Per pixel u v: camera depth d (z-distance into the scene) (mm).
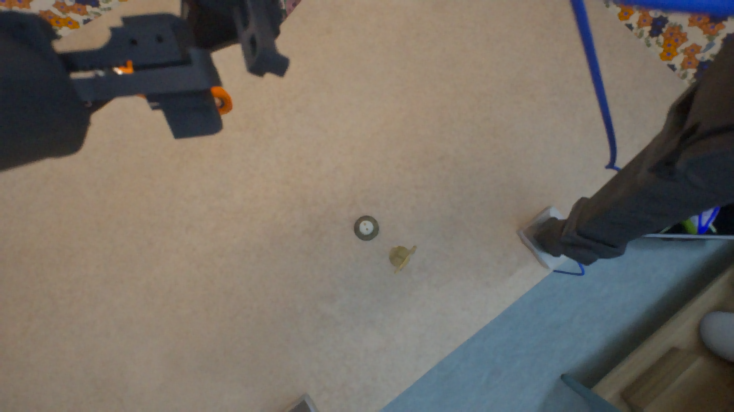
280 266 472
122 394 439
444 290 462
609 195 253
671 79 527
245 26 128
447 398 1183
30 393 441
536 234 453
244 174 504
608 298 1249
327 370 441
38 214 495
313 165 505
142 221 490
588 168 497
